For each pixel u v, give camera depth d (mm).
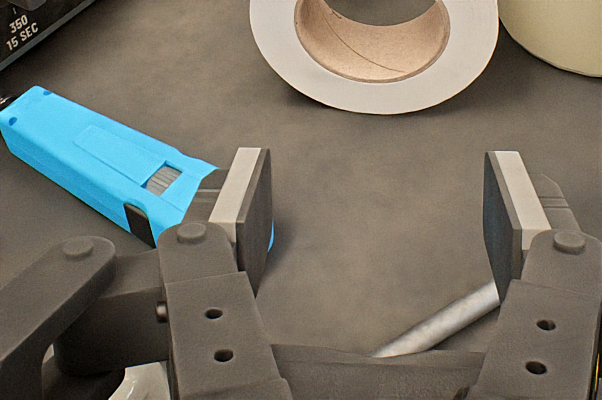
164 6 475
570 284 121
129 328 132
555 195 160
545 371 96
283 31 371
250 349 100
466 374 103
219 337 103
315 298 316
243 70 426
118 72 430
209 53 438
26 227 350
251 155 173
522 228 139
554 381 93
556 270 124
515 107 394
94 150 348
